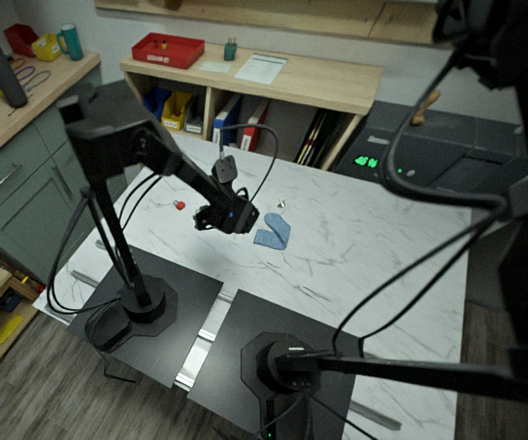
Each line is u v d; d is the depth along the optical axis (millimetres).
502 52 136
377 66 727
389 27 654
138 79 944
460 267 626
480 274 1419
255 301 598
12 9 1073
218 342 561
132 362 556
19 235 1133
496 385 156
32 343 1434
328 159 811
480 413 1133
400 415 499
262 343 544
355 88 689
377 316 588
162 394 1265
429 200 170
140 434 1195
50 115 1014
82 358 1375
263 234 705
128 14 905
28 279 1167
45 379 1340
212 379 528
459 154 687
